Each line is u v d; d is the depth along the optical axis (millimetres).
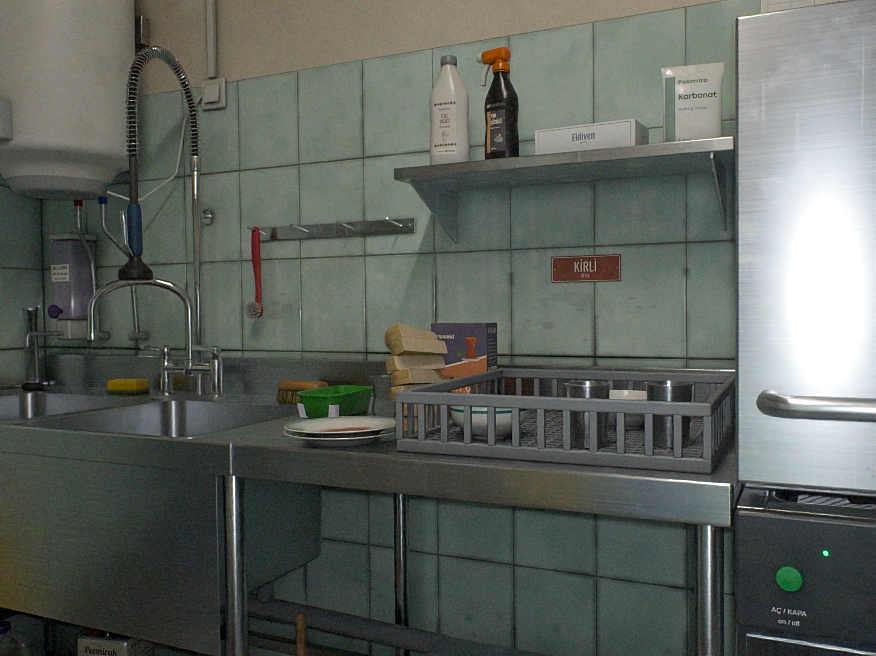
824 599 952
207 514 1394
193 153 2202
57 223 2522
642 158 1508
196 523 1405
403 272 1999
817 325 956
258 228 2129
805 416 901
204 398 2116
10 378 2456
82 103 2038
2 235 2431
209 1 2213
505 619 1910
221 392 2150
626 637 1786
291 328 2150
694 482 1023
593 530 1811
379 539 2053
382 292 2026
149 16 2333
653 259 1735
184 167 2292
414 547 2009
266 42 2157
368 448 1348
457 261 1934
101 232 2441
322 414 1694
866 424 937
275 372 2160
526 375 1729
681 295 1712
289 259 2147
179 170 2301
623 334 1768
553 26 1815
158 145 2332
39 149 2006
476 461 1226
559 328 1830
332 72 2070
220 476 1544
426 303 1974
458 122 1769
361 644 2086
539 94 1833
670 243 1719
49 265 2544
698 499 1021
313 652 2073
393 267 2010
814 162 952
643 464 1150
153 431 2035
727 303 1672
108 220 2427
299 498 1782
